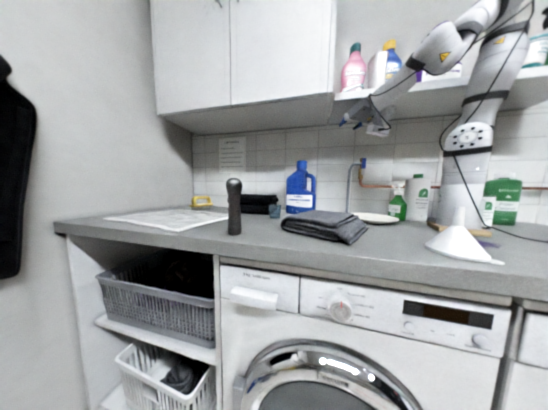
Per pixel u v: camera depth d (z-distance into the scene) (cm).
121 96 68.4
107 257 63.7
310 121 81.6
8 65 40.4
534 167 66.6
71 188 55.4
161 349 77.2
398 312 29.7
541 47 49.9
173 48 71.7
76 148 56.2
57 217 52.7
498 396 28.1
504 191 59.2
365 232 45.6
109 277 62.1
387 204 81.9
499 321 25.9
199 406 53.9
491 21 36.4
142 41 75.6
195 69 69.9
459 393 28.8
